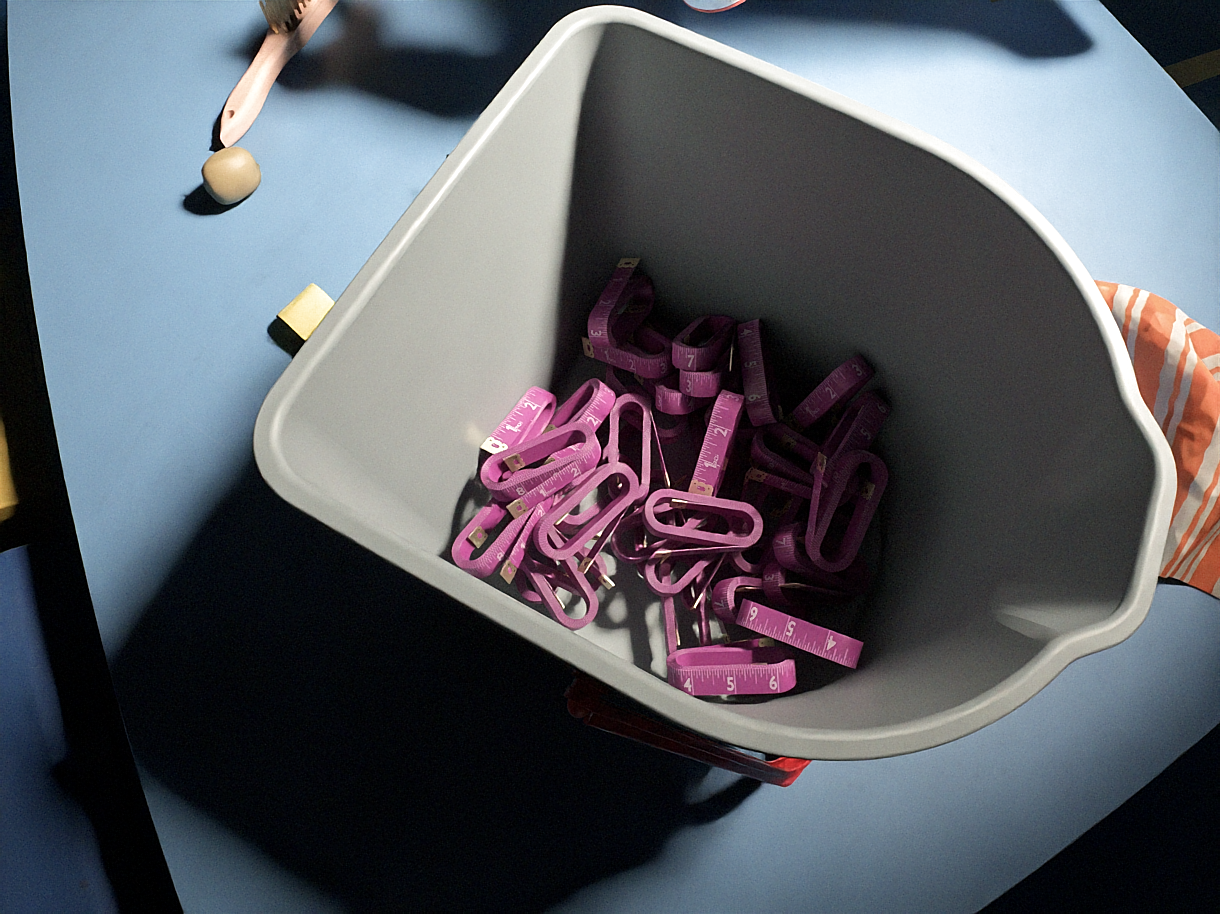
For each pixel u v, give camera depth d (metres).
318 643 0.505
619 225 0.515
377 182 0.644
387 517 0.396
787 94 0.363
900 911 0.460
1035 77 0.734
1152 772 0.496
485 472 0.467
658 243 0.514
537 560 0.529
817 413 0.509
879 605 0.499
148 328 0.584
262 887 0.447
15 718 0.602
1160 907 1.136
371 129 0.665
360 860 0.457
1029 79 0.733
